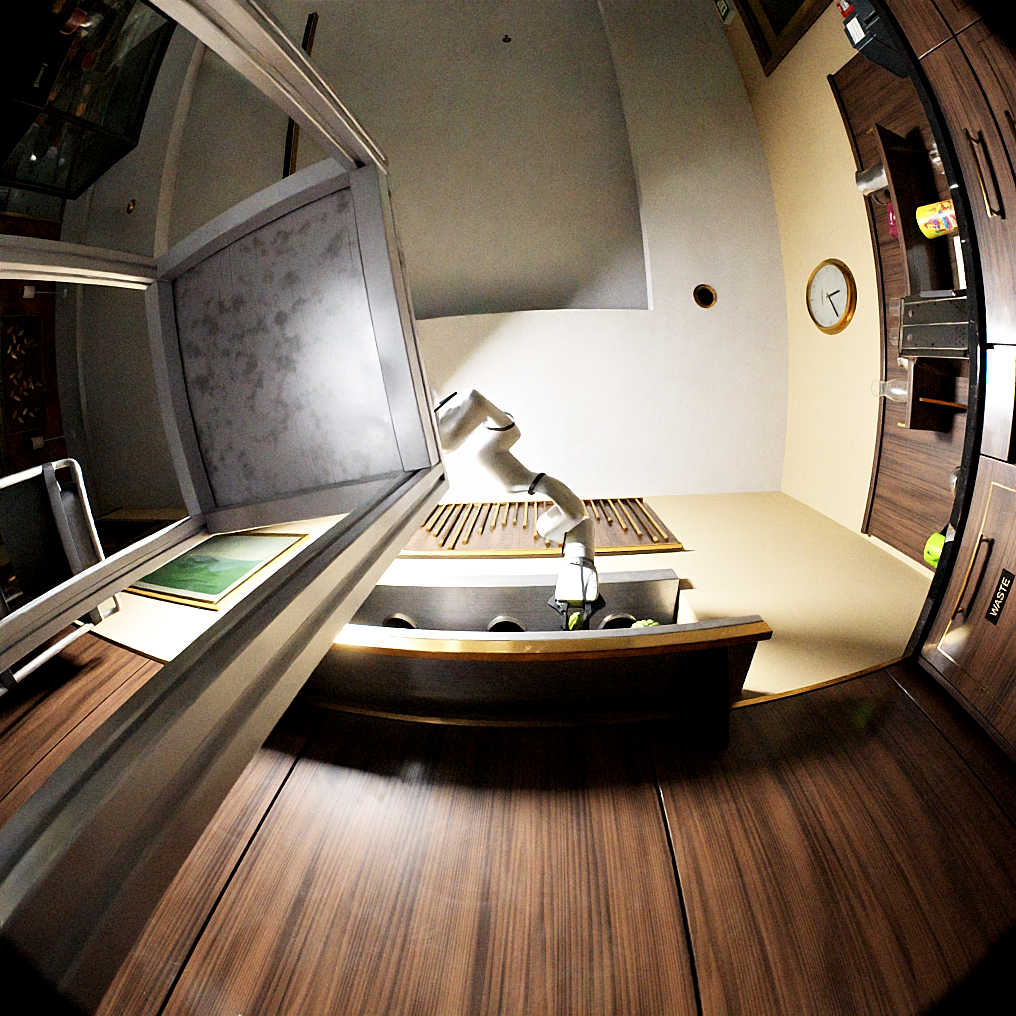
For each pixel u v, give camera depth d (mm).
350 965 215
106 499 2447
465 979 215
